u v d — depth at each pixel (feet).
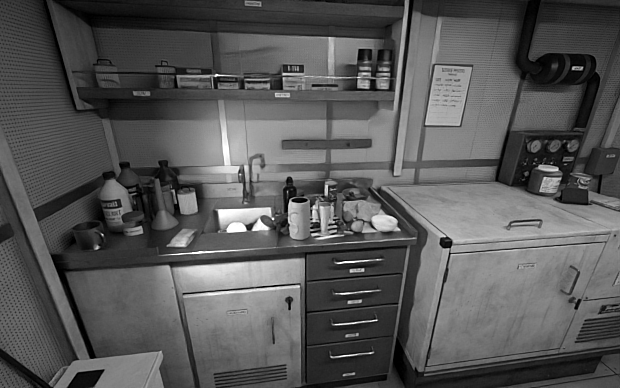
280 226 3.684
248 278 3.624
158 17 3.877
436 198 4.637
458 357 4.099
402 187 5.157
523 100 5.159
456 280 3.551
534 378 4.864
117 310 3.441
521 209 4.236
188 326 3.675
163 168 4.184
